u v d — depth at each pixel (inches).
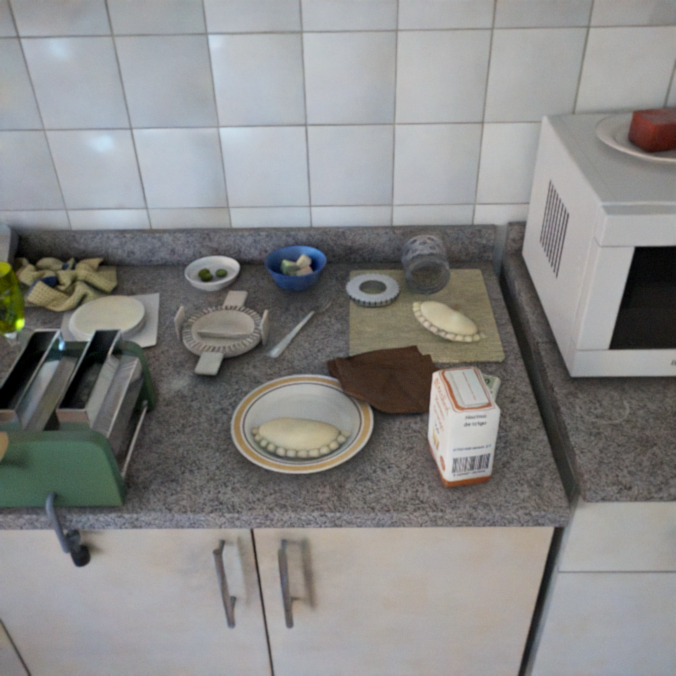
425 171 49.52
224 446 37.99
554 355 42.48
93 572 39.08
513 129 47.70
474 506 34.40
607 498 34.62
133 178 50.00
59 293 48.98
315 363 43.56
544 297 45.14
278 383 40.89
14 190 50.62
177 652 43.89
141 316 46.66
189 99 46.67
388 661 44.32
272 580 39.39
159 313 48.27
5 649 43.84
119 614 41.48
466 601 40.44
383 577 39.15
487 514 34.20
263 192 50.56
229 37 44.34
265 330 44.67
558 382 40.48
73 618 41.76
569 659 44.76
